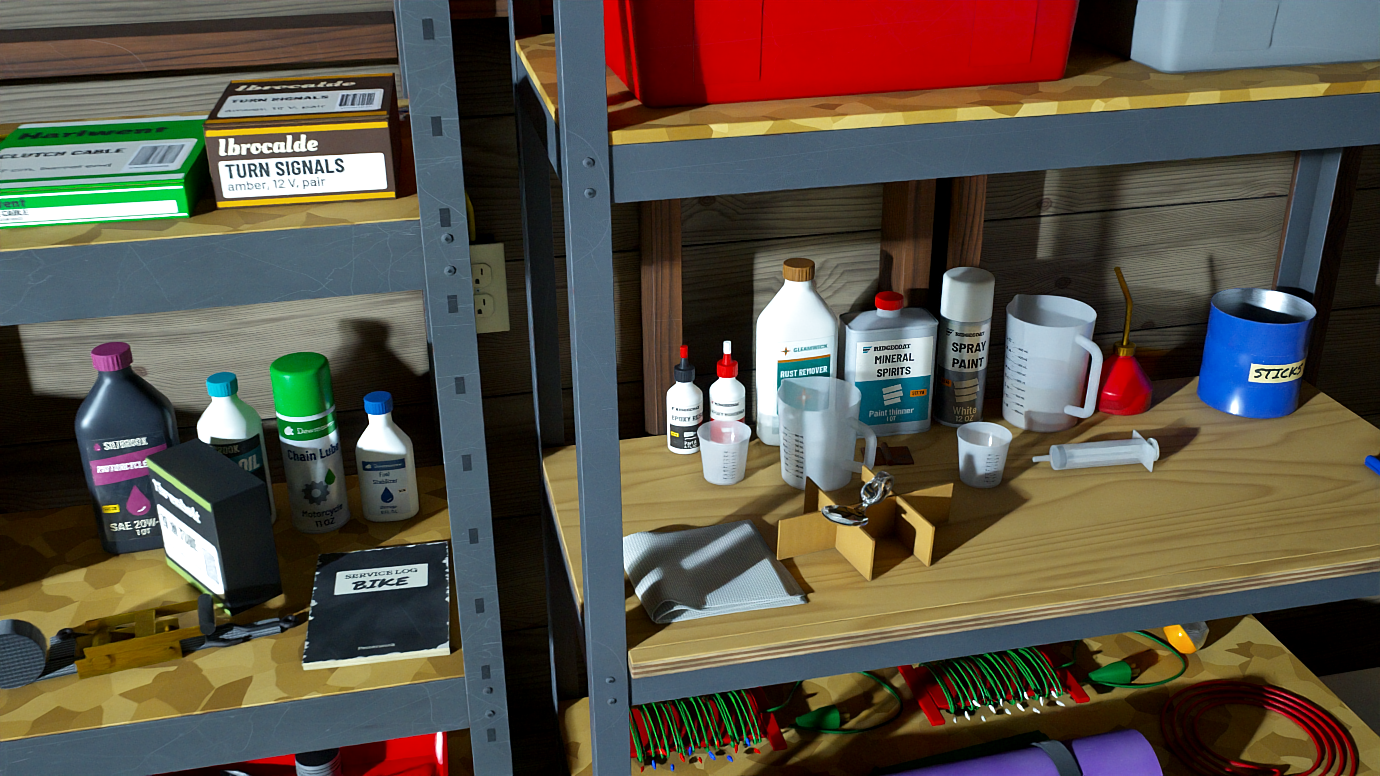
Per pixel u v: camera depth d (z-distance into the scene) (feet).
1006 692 6.113
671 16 3.777
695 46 3.832
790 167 3.829
